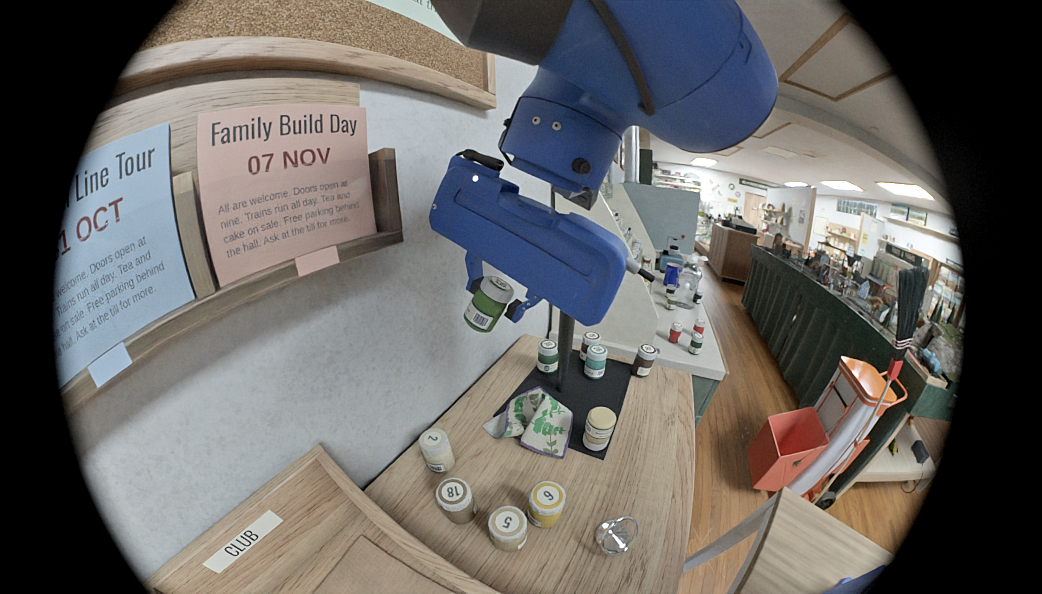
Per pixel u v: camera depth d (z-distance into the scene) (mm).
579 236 180
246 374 140
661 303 887
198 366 102
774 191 3952
